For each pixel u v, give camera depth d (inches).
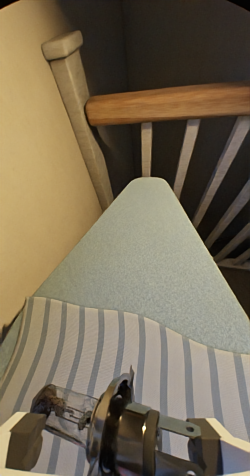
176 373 7.12
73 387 7.38
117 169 37.22
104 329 8.41
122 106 15.17
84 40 17.94
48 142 14.00
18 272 12.18
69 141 17.10
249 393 6.44
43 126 13.25
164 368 7.27
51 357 8.12
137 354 7.67
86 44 18.46
